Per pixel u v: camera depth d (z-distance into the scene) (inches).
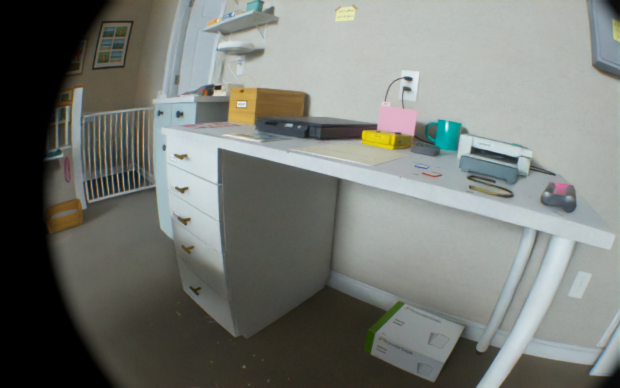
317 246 47.88
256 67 54.56
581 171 29.46
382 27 39.80
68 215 47.11
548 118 30.78
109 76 83.67
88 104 77.65
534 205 14.51
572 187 16.68
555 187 17.51
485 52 33.23
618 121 24.74
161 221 56.77
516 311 37.17
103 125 88.96
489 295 39.25
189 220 33.20
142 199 79.55
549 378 29.48
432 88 38.30
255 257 35.52
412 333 37.02
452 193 15.68
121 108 95.89
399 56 39.62
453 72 36.25
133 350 26.25
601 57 21.59
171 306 38.82
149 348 28.21
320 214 46.49
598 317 29.20
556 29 26.71
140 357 25.75
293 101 46.00
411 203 43.37
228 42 45.97
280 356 35.11
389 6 38.35
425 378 33.24
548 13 26.55
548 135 31.26
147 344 28.75
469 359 36.79
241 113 41.27
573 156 29.79
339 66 44.95
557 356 33.06
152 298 38.87
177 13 71.52
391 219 45.57
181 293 42.94
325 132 29.07
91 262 40.34
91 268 38.59
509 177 19.56
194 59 84.44
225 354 32.81
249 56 55.19
